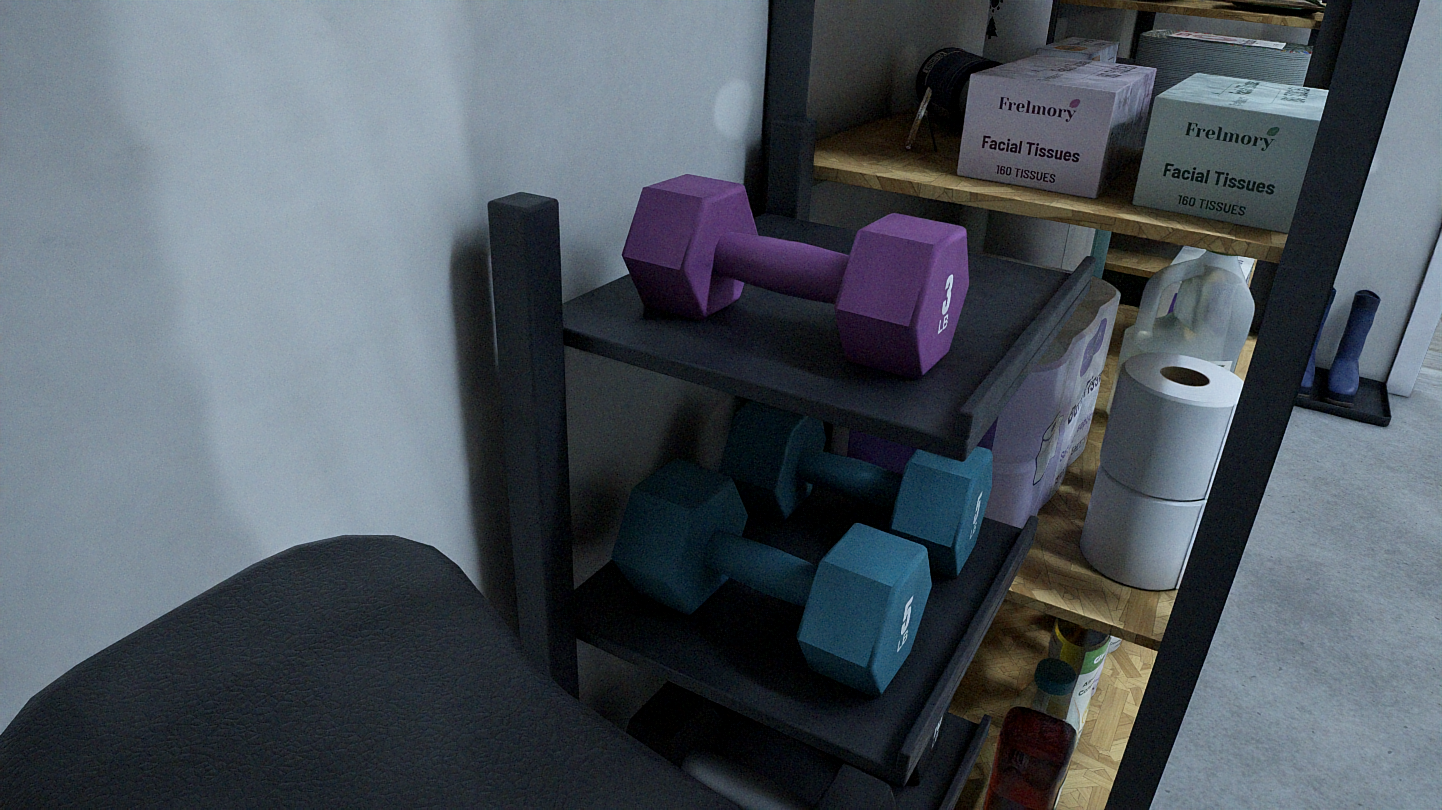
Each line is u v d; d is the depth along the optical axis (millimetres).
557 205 534
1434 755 1354
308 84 436
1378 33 579
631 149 672
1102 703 1305
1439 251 2358
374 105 472
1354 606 1679
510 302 544
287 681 225
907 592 603
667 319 591
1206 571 772
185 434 428
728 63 754
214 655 232
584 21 592
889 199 1159
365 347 509
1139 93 831
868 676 593
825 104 931
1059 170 763
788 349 556
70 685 219
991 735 1246
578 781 203
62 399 374
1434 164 2309
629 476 790
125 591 420
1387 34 577
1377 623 1636
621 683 875
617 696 875
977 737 877
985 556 772
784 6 777
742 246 569
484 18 519
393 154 490
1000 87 762
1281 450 2215
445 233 538
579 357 684
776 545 775
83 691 218
